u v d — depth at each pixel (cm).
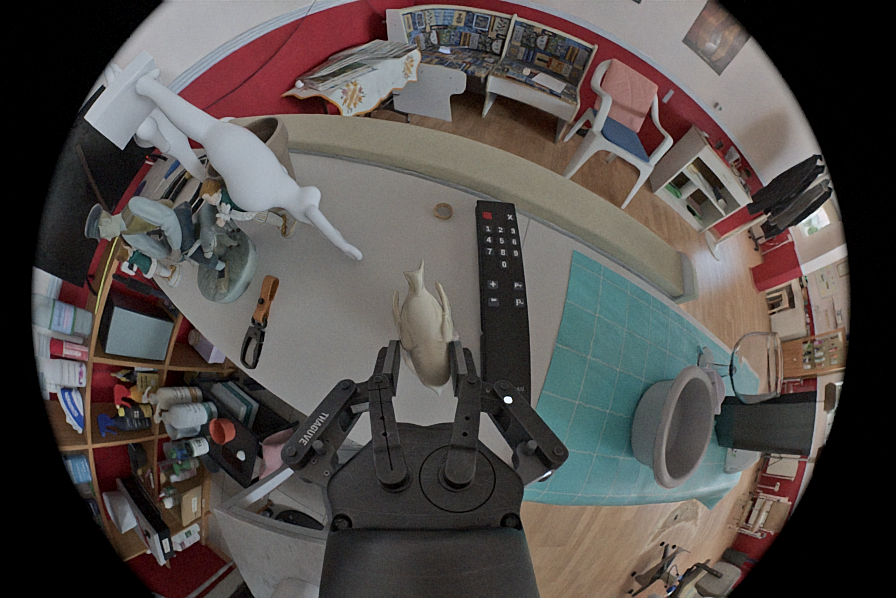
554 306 23.3
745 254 152.1
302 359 20.4
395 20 70.2
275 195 14.4
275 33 40.1
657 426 14.4
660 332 23.2
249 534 20.2
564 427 19.8
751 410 11.6
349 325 21.6
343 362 20.6
